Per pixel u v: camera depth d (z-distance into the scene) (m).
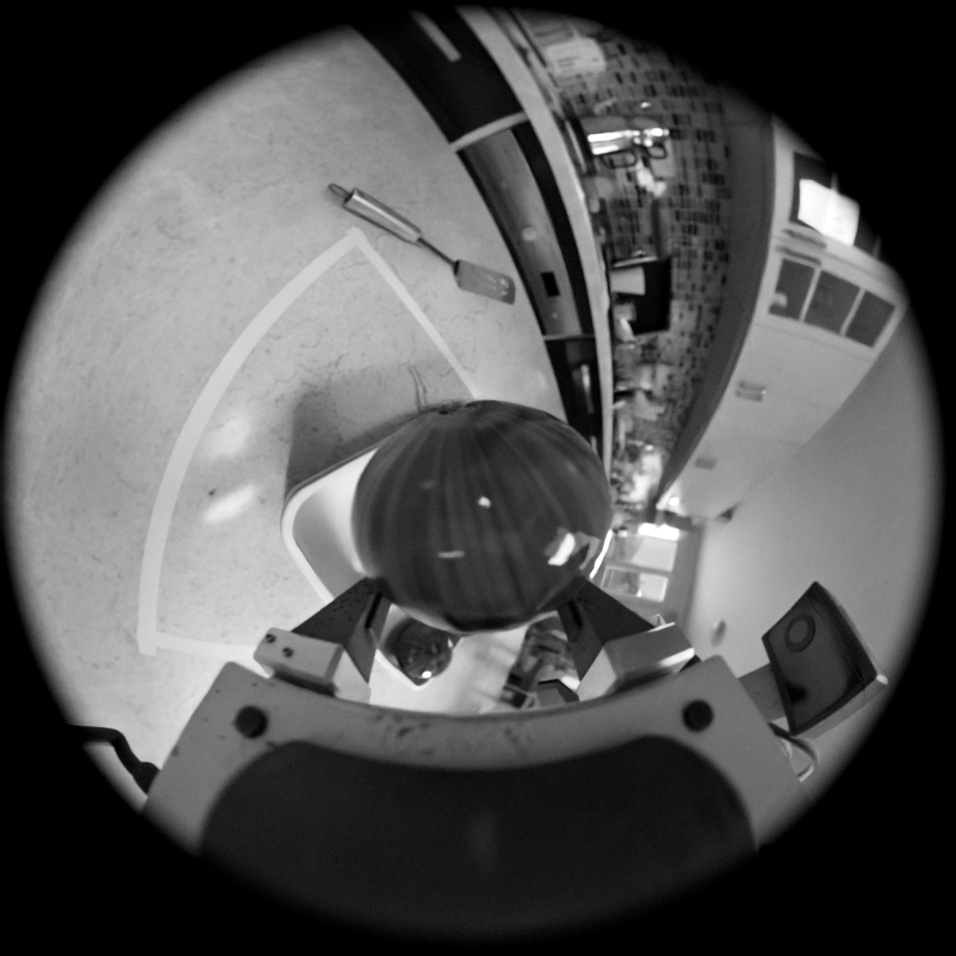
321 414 0.184
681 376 1.119
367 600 0.068
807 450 0.755
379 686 0.271
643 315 0.876
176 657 0.072
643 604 3.083
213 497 0.116
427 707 0.386
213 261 0.070
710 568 2.241
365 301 0.191
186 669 0.077
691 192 0.283
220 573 0.120
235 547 0.132
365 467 0.065
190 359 0.085
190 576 0.098
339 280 0.162
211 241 0.061
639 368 1.119
